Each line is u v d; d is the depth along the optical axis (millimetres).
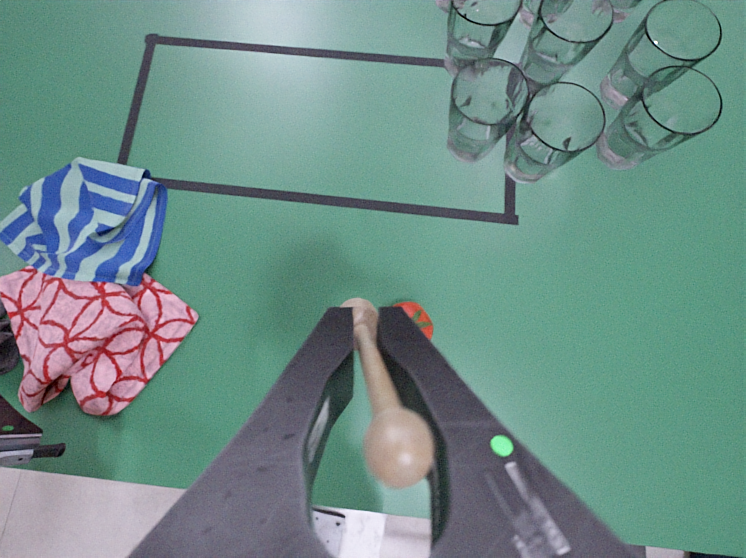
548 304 371
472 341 365
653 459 341
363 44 437
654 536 328
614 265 379
